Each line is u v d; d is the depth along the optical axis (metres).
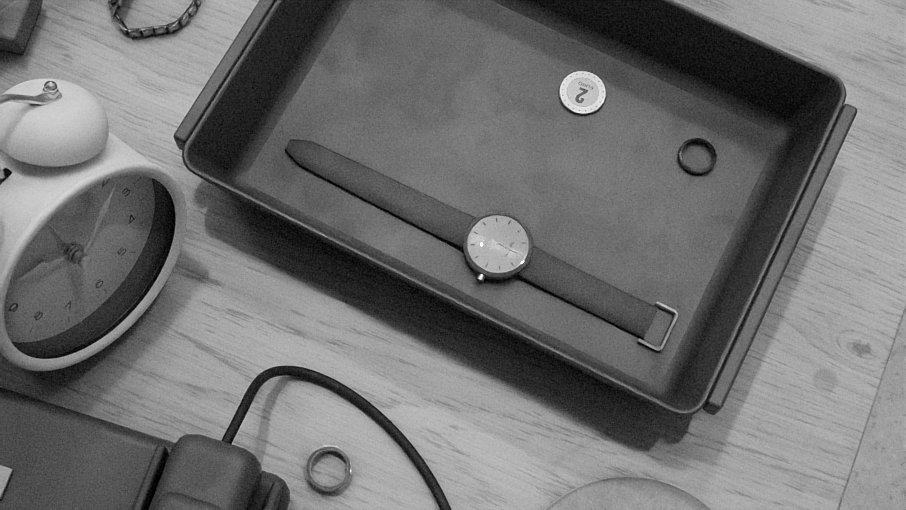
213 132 0.697
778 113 0.740
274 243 0.719
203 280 0.712
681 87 0.750
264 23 0.705
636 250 0.719
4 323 0.611
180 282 0.711
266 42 0.712
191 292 0.710
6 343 0.617
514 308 0.707
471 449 0.687
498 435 0.689
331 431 0.688
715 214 0.727
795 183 0.692
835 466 0.689
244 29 0.704
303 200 0.723
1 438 0.646
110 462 0.644
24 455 0.644
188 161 0.680
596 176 0.732
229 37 0.758
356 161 0.731
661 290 0.712
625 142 0.739
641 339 0.701
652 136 0.741
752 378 0.702
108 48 0.754
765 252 0.677
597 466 0.686
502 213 0.715
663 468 0.686
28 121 0.590
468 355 0.702
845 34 0.768
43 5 0.761
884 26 0.770
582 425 0.692
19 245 0.590
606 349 0.701
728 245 0.721
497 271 0.704
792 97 0.727
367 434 0.688
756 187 0.732
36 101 0.593
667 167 0.735
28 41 0.754
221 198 0.727
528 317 0.706
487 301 0.708
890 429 1.453
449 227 0.717
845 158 0.744
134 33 0.751
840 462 0.689
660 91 0.749
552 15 0.759
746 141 0.741
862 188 0.738
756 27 0.768
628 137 0.740
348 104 0.742
